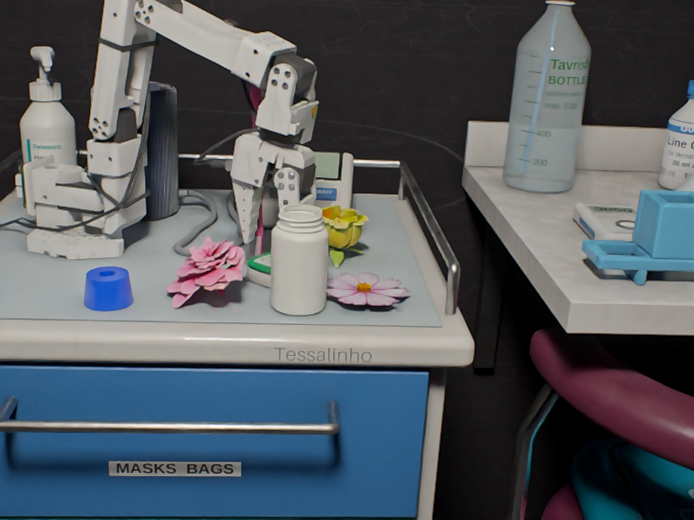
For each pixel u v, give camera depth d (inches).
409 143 45.31
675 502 35.80
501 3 43.06
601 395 30.08
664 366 51.05
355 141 45.09
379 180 45.92
